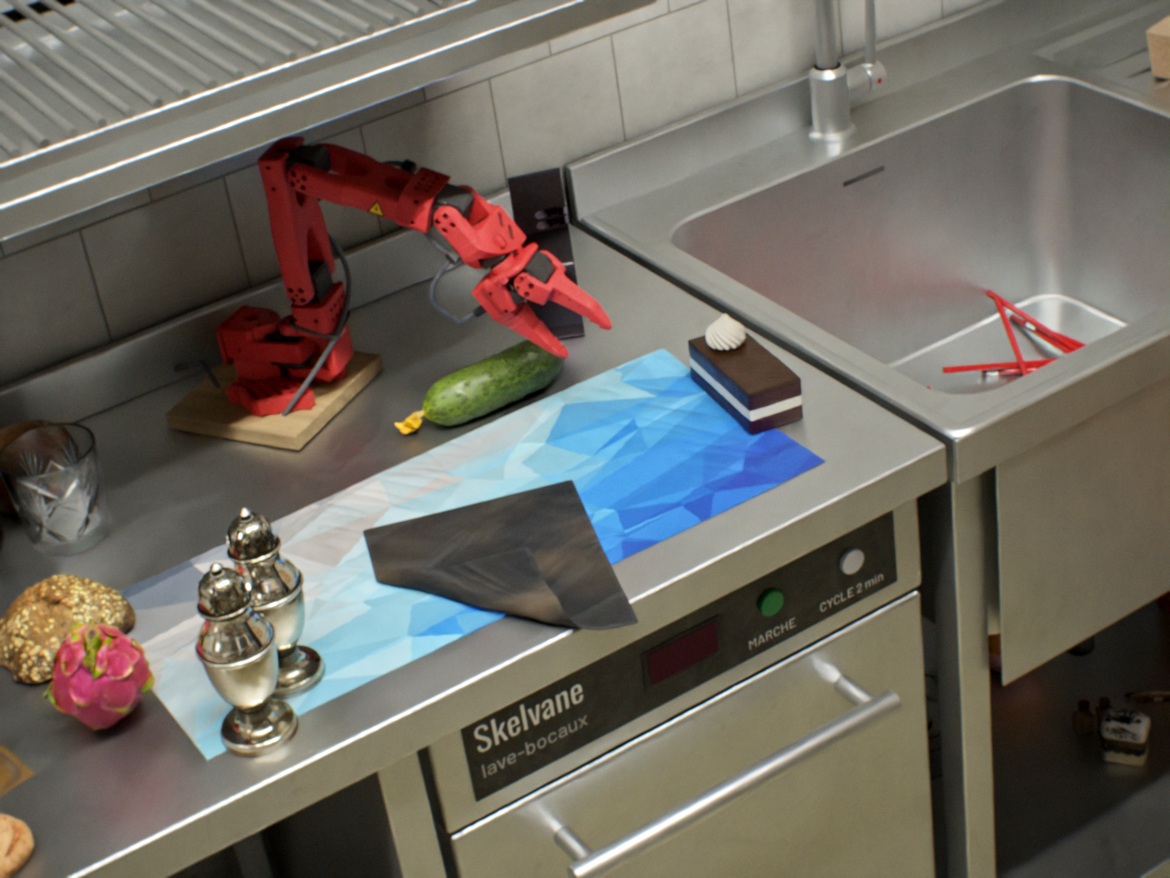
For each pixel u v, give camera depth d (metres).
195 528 1.790
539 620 1.601
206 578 1.456
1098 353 1.834
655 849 1.805
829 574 1.787
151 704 1.585
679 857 1.827
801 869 1.928
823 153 2.265
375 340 2.036
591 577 1.647
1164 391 1.887
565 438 1.832
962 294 2.432
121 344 1.973
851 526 1.718
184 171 1.517
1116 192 2.349
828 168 2.253
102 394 1.981
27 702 1.608
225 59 1.706
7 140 1.461
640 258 2.117
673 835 1.718
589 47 2.151
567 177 2.188
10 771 1.538
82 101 1.509
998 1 2.416
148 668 1.553
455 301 2.083
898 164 2.306
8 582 1.757
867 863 1.979
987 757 1.987
